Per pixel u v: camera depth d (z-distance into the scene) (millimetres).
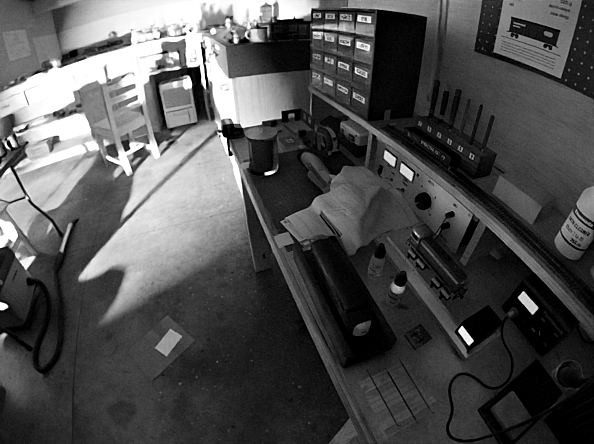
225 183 2179
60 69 2137
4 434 681
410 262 517
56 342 1105
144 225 1813
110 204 2008
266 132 736
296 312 1333
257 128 759
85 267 1509
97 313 1271
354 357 368
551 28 418
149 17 4289
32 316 1146
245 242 1693
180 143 2787
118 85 1906
